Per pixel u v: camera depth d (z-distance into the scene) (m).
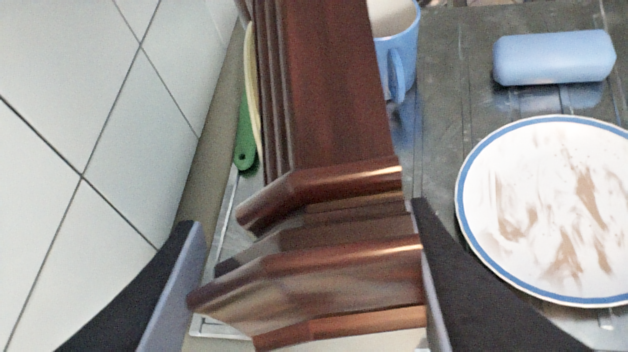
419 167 0.534
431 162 0.537
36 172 0.363
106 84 0.440
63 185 0.389
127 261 0.470
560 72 0.539
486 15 0.643
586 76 0.540
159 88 0.526
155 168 0.518
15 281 0.345
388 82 0.565
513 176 0.502
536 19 0.624
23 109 0.351
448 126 0.559
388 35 0.603
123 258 0.464
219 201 0.563
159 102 0.526
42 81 0.368
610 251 0.444
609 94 0.544
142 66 0.495
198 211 0.561
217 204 0.562
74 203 0.401
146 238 0.506
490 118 0.555
